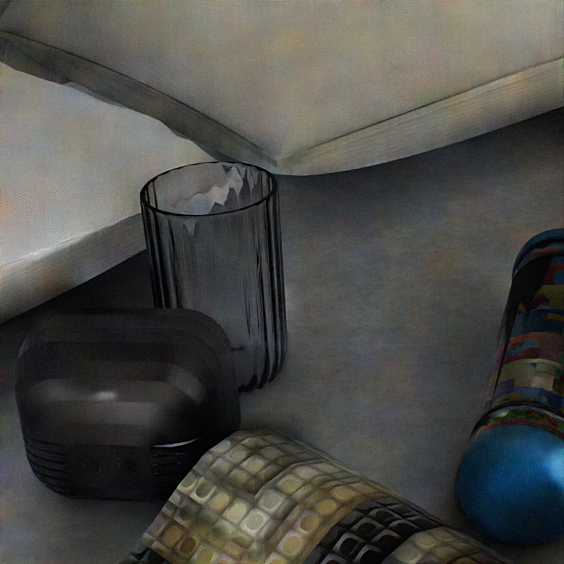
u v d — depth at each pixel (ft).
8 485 1.956
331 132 2.535
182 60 2.800
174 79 2.820
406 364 2.185
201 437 1.818
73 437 1.812
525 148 2.979
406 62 2.638
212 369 1.810
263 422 2.051
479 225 2.637
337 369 2.188
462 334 2.257
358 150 2.613
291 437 1.733
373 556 1.467
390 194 2.799
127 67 2.973
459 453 1.941
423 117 2.680
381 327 2.314
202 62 2.736
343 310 2.386
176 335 1.808
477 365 2.157
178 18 2.875
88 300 2.459
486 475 1.686
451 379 2.124
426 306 2.361
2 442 2.058
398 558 1.457
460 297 2.375
